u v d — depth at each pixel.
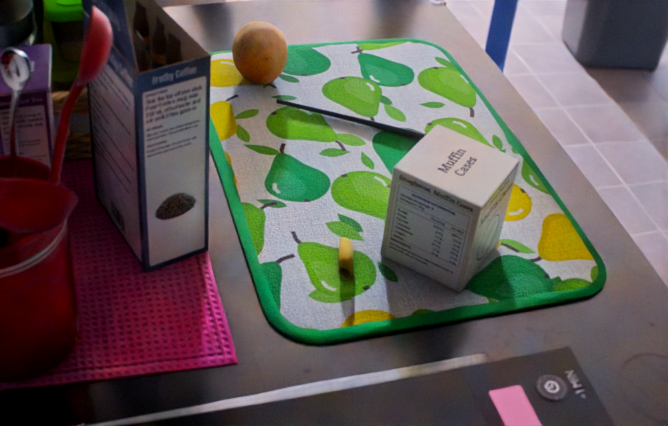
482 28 2.972
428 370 0.642
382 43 0.973
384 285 0.695
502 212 0.704
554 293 0.708
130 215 0.672
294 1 1.038
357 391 0.535
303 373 0.632
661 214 2.318
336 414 0.521
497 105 0.910
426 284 0.700
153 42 0.616
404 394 0.536
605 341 0.680
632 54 2.828
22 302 0.547
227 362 0.631
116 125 0.636
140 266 0.691
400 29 1.010
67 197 0.421
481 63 0.971
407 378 0.546
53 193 0.413
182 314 0.660
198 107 0.615
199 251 0.704
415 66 0.939
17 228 0.423
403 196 0.671
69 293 0.590
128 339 0.636
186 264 0.697
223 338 0.645
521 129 0.883
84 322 0.643
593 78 2.811
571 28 2.874
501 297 0.699
